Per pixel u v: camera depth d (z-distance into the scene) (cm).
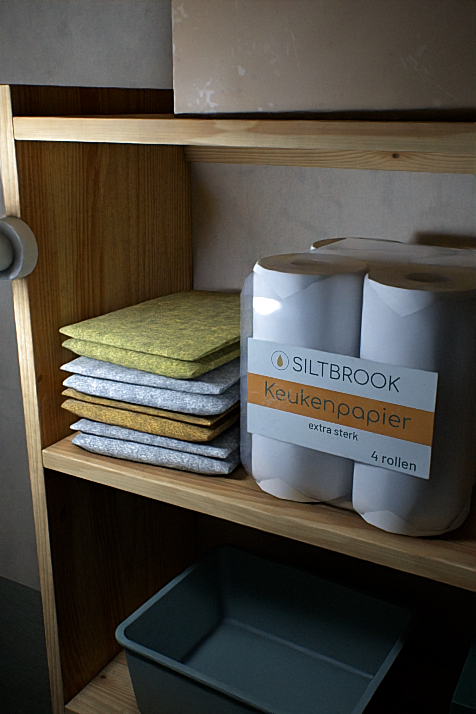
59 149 81.1
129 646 90.2
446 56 55.3
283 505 74.1
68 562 93.4
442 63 55.5
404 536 68.8
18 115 75.3
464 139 54.8
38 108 77.5
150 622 97.6
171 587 101.2
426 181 89.5
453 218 89.2
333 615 103.0
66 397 88.3
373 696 83.1
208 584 108.6
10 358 132.3
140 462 82.9
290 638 107.5
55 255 83.0
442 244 90.7
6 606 152.9
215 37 62.9
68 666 96.7
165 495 78.6
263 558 107.7
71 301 86.5
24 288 80.2
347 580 110.8
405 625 97.2
